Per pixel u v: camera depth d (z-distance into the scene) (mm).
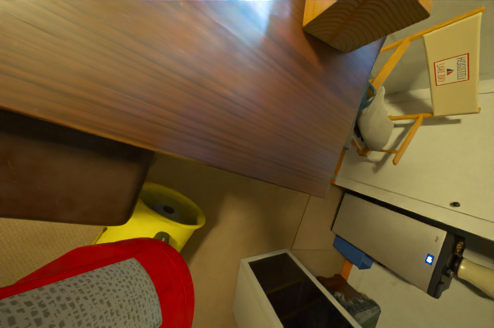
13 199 216
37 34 99
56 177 228
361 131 960
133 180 268
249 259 1272
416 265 1172
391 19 160
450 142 1023
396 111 1331
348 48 216
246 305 1110
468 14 643
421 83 1184
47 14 99
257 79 173
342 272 2083
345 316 951
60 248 759
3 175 208
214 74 152
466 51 717
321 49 210
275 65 181
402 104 1312
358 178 1409
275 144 198
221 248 1177
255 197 1250
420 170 1097
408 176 1139
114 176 255
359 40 197
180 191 977
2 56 94
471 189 900
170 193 877
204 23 141
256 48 167
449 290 1395
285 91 193
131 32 119
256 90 175
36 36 99
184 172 971
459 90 830
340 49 221
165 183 930
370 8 150
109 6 112
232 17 151
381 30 176
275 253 1393
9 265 690
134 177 268
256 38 166
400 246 1271
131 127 128
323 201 1661
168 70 134
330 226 1794
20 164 212
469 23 655
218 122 160
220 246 1170
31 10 96
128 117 126
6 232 671
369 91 709
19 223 684
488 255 1298
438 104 928
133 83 124
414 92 1269
